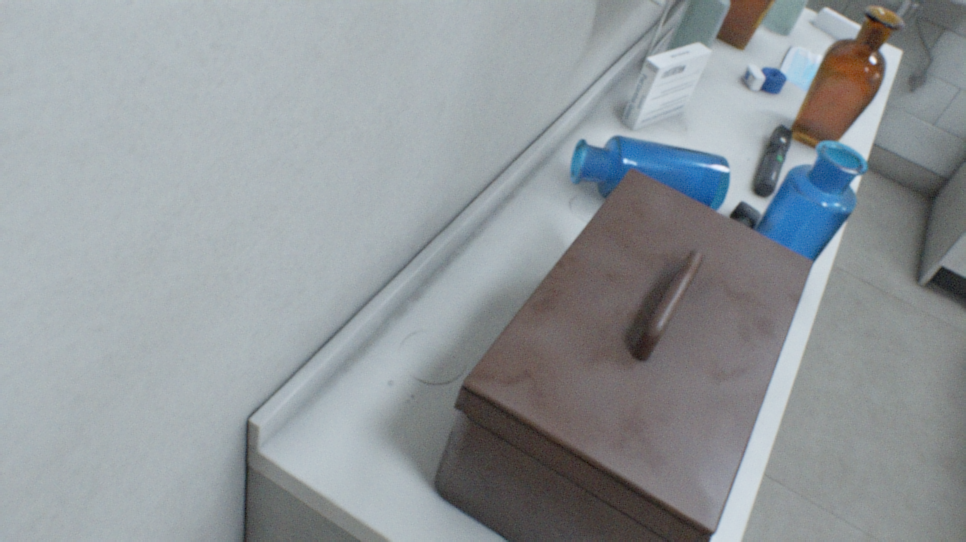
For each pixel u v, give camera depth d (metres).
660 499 0.592
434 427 0.791
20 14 0.310
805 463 1.870
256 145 0.502
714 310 0.753
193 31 0.400
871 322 2.295
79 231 0.400
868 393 2.085
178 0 0.380
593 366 0.668
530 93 0.983
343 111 0.581
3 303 0.378
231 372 0.634
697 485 0.608
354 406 0.787
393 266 0.853
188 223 0.480
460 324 0.895
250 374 0.667
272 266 0.605
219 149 0.470
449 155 0.834
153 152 0.419
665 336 0.713
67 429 0.476
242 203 0.522
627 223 0.816
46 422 0.454
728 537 0.780
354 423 0.773
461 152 0.863
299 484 0.725
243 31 0.435
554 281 0.730
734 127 1.349
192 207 0.475
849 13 2.672
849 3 2.656
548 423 0.616
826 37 1.714
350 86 0.572
